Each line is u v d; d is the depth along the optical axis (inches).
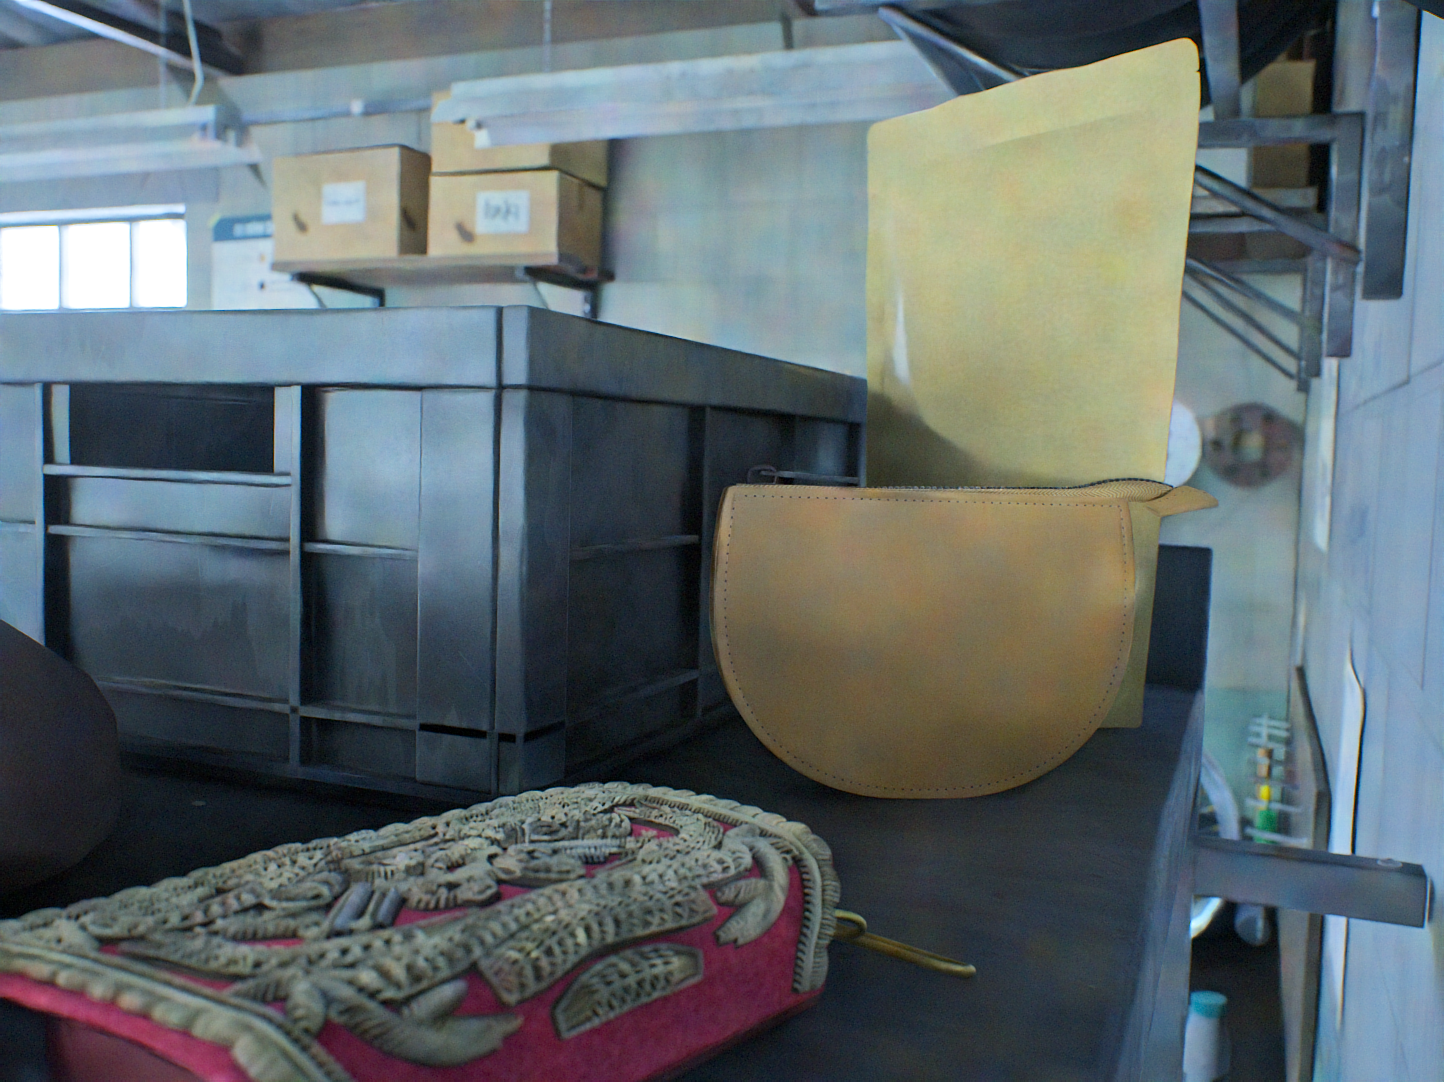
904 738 18.88
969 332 25.53
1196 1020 72.65
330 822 16.95
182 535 18.23
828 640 18.72
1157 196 23.02
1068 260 23.96
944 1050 10.99
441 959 8.79
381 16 158.80
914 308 26.79
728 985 10.58
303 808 17.55
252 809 17.43
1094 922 14.13
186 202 170.35
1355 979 42.87
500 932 9.31
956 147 26.61
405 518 17.08
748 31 139.77
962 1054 10.92
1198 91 22.39
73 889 14.19
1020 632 19.07
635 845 11.34
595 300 148.35
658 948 9.93
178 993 8.20
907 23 46.33
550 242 134.55
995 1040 11.20
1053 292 24.11
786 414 24.75
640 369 18.74
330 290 162.64
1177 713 25.99
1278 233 102.34
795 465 25.26
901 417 27.53
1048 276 24.26
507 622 16.20
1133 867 16.08
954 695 18.95
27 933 9.51
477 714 16.45
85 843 14.71
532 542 16.20
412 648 17.15
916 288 26.84
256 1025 7.83
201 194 169.32
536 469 16.19
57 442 19.13
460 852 11.06
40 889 14.16
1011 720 19.08
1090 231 23.70
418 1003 8.52
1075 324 23.83
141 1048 8.78
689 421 21.16
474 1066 8.57
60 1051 9.54
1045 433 24.09
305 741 17.69
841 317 137.61
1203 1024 72.30
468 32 154.26
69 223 184.50
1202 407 124.48
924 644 18.89
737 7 141.28
